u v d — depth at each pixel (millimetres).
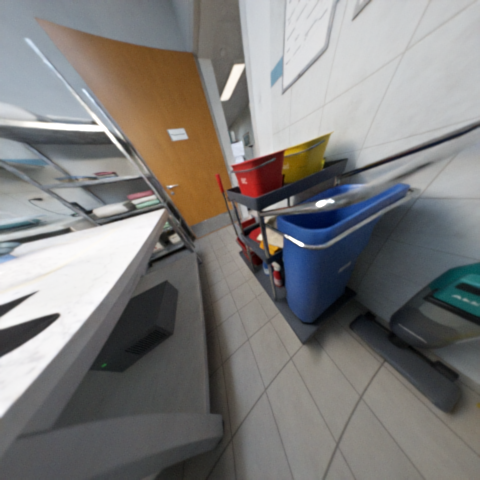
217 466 599
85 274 447
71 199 1568
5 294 457
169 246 1991
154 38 1430
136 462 318
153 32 1420
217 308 1056
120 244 617
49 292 408
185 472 615
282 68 671
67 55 1185
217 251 1768
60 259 611
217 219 2254
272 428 612
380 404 614
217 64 2526
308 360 715
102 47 1221
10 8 1211
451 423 591
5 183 1416
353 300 891
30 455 223
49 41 1270
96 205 1654
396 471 543
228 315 987
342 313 843
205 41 1341
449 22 379
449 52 383
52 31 1150
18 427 213
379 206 356
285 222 385
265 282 991
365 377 658
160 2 1403
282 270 1049
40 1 1232
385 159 442
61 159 1450
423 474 541
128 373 709
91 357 285
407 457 555
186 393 588
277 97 745
